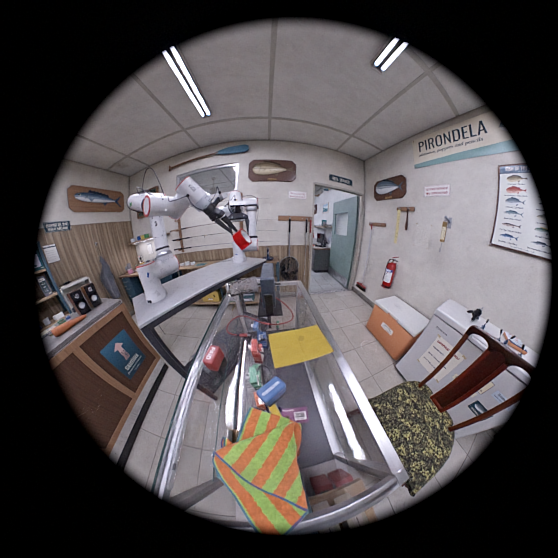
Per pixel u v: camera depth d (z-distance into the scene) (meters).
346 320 1.717
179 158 0.985
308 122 0.856
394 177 1.102
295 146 1.347
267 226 1.827
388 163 1.103
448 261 0.676
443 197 0.572
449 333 0.406
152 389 0.408
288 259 2.028
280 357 0.293
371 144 1.037
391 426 0.213
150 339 0.286
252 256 1.963
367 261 2.099
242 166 1.360
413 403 0.266
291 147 1.348
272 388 0.161
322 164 1.540
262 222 1.788
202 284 0.650
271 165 1.396
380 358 1.023
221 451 0.058
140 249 1.346
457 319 0.382
